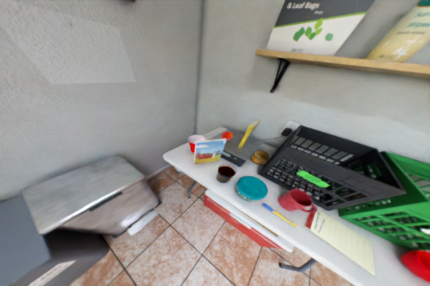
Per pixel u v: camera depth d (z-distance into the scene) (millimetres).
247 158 677
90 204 484
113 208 602
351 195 418
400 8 371
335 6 348
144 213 916
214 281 725
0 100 377
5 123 409
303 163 453
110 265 724
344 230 450
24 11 324
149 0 483
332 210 519
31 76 392
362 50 452
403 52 333
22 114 424
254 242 912
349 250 399
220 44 704
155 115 838
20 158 485
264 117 817
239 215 759
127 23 477
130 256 766
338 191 589
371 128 561
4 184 496
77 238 596
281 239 678
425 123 470
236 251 855
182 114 1036
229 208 787
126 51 525
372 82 482
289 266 741
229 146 752
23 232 427
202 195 1172
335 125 629
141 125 804
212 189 537
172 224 940
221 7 604
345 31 365
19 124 432
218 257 816
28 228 437
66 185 533
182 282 706
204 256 812
